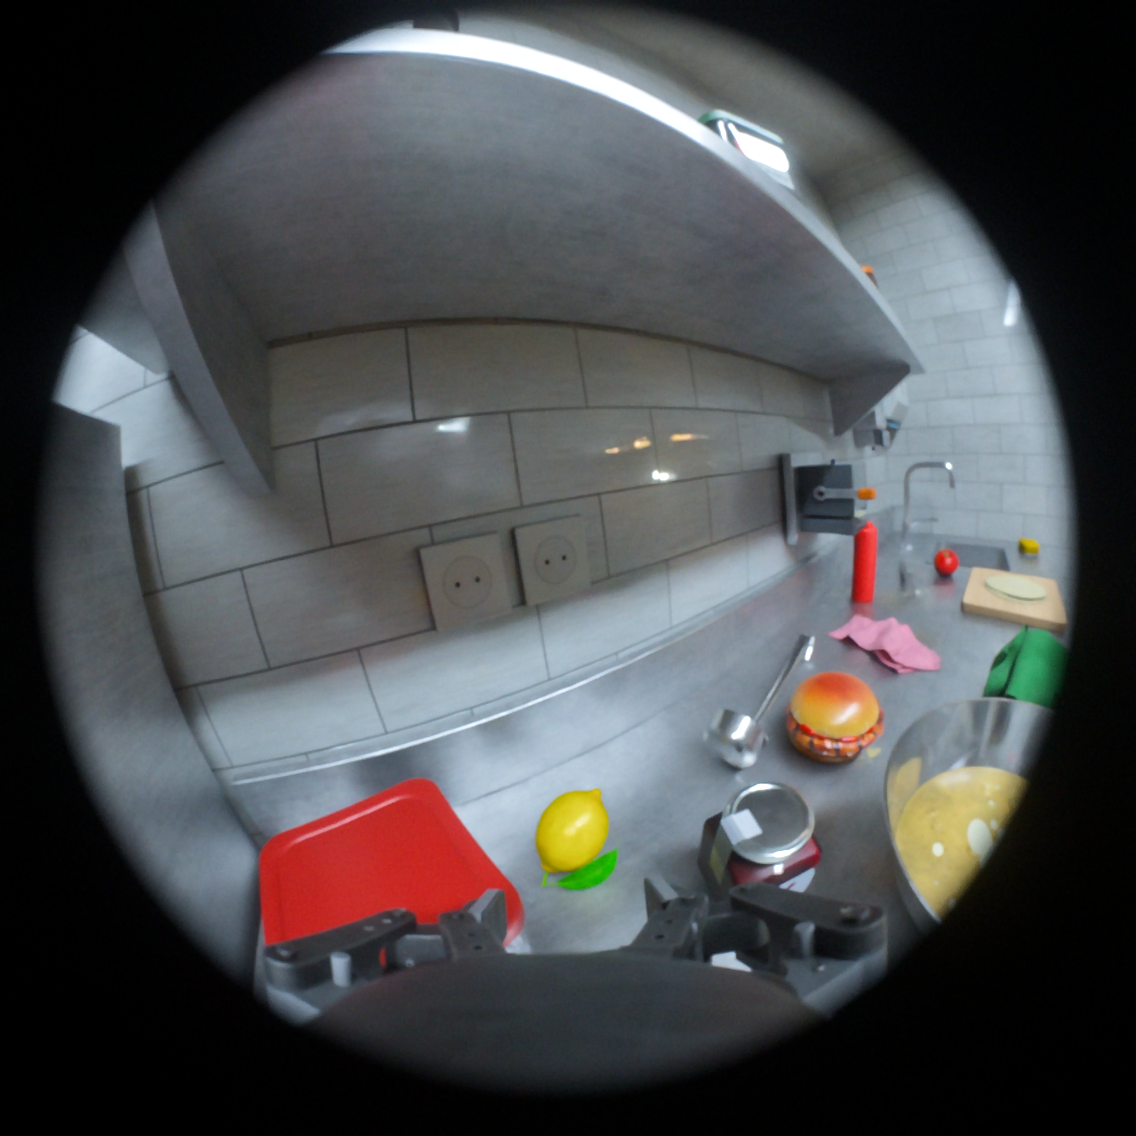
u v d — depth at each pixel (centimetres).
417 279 22.8
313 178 9.8
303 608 28.4
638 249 23.0
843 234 84.0
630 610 45.2
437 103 8.0
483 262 22.6
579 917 19.7
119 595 14.8
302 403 26.7
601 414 40.8
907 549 81.7
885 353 43.0
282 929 9.2
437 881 14.6
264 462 22.9
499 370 34.9
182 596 22.3
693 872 21.8
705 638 48.4
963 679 27.5
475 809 33.0
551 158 13.0
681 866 22.7
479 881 14.6
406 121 8.6
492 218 17.6
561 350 37.8
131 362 16.4
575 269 25.6
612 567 43.3
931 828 12.2
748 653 54.5
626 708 42.8
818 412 67.7
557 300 31.0
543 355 36.9
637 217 18.8
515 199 16.1
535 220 18.5
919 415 84.6
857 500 53.7
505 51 6.4
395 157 10.6
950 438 74.9
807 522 57.6
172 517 21.3
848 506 49.1
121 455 15.8
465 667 36.2
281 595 27.3
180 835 12.8
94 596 11.7
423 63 5.7
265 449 23.3
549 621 40.1
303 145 7.5
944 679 29.8
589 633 42.7
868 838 17.6
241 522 25.0
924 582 58.2
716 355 49.5
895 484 100.6
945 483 80.4
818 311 32.0
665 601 47.9
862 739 25.2
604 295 30.9
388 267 20.1
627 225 19.8
